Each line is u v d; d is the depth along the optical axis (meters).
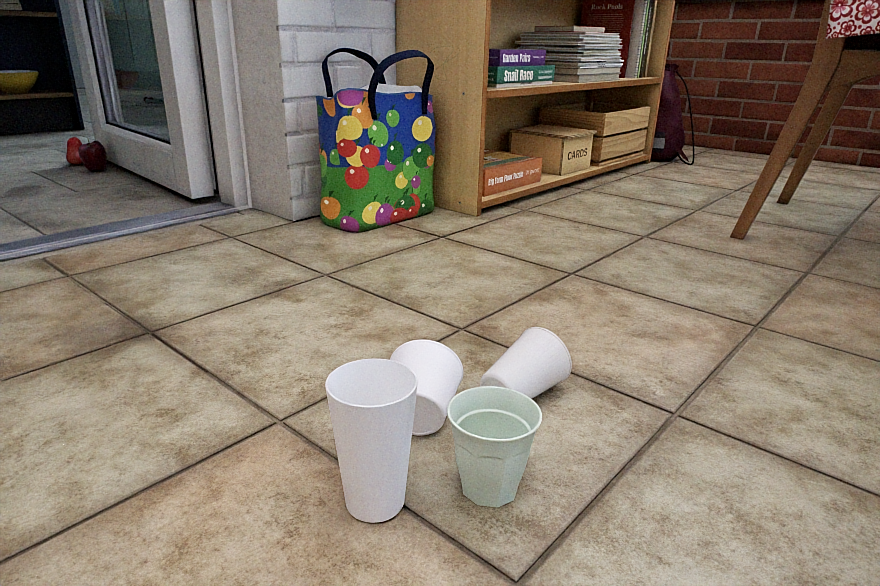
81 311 0.961
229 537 0.531
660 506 0.575
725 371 0.816
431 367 0.667
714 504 0.579
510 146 1.925
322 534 0.536
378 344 0.873
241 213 1.519
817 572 0.506
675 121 2.217
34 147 2.353
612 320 0.960
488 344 0.877
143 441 0.655
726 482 0.608
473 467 0.546
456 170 1.521
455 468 0.621
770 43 2.347
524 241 1.336
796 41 2.291
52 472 0.607
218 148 1.510
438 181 1.572
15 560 0.504
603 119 1.921
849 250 1.312
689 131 2.643
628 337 0.905
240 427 0.681
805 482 0.610
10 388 0.749
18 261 1.170
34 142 2.461
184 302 1.000
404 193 1.438
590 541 0.533
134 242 1.286
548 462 0.633
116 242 1.285
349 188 1.346
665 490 0.596
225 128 1.462
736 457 0.645
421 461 0.631
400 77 1.560
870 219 1.553
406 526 0.546
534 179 1.726
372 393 0.565
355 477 0.523
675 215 1.561
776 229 1.455
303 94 1.377
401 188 1.424
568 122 2.005
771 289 1.095
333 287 1.070
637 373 0.807
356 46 1.453
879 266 1.219
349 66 1.455
